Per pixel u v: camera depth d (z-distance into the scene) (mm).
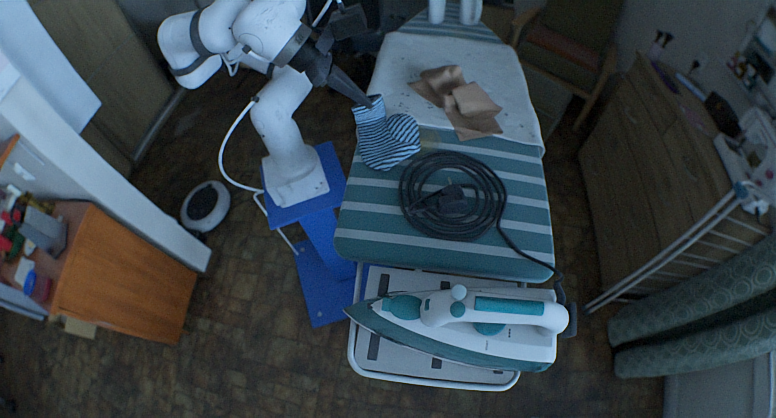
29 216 492
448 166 490
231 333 1306
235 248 1486
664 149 766
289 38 335
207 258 1396
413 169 490
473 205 462
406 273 444
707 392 710
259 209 1570
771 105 331
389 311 330
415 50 653
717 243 620
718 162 540
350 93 442
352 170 506
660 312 771
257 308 1349
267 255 1455
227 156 1765
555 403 1073
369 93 583
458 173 489
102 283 780
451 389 1151
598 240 1281
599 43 1383
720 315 584
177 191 1693
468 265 424
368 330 414
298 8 335
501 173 484
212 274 1431
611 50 1229
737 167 462
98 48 1144
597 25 1302
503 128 523
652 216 865
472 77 596
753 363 483
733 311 523
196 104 2080
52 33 738
